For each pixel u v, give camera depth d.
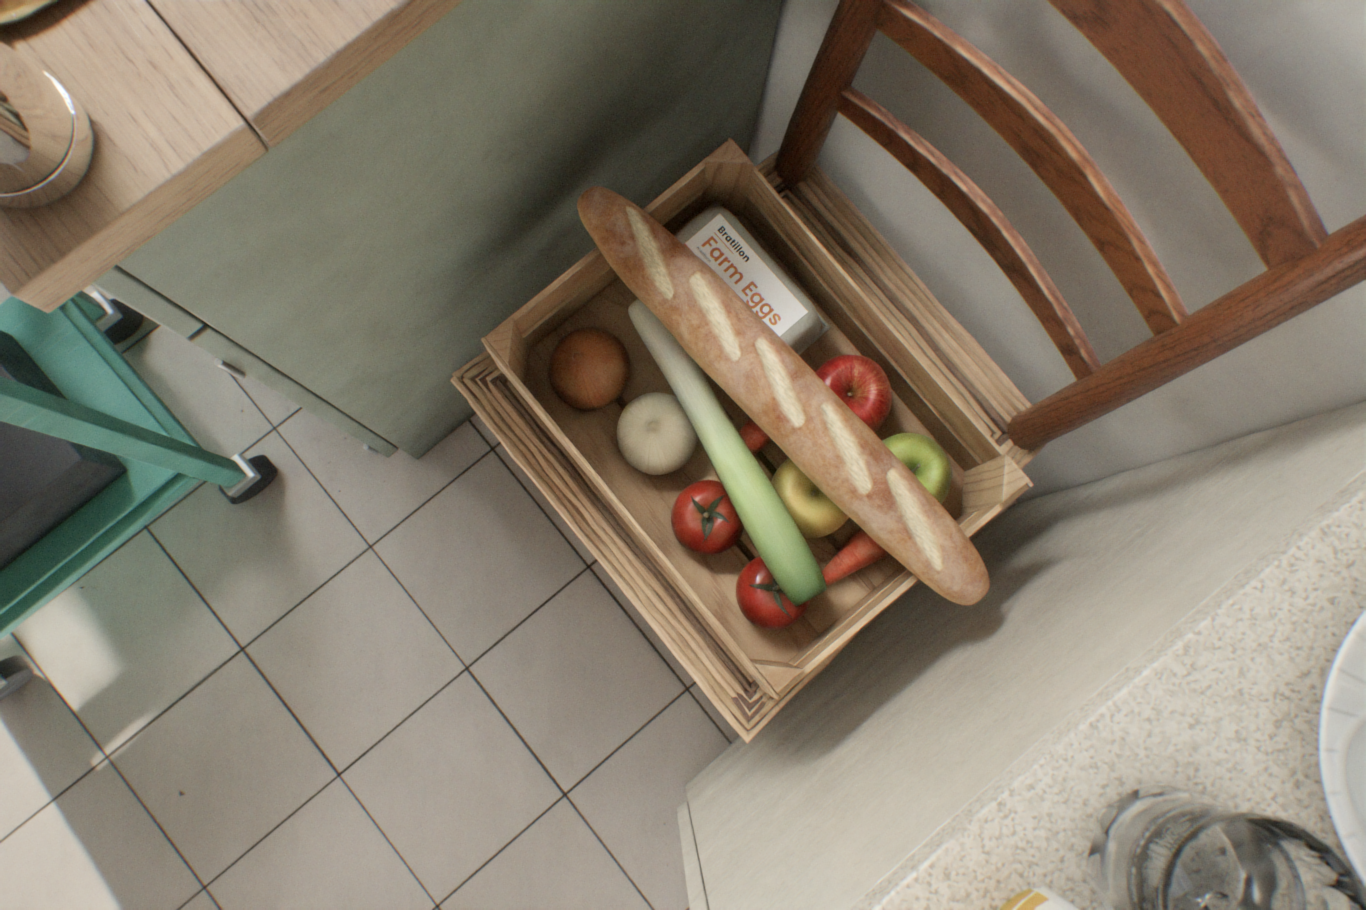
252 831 1.450
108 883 1.443
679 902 1.439
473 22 0.721
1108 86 0.788
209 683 1.473
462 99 0.790
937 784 0.710
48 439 1.187
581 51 0.857
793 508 0.971
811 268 1.011
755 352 0.893
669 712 1.467
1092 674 0.682
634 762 1.459
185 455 1.233
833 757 0.976
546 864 1.444
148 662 1.477
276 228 0.761
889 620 1.393
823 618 1.021
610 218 0.917
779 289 0.987
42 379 1.273
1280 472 0.775
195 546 1.495
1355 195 0.680
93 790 1.457
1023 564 1.108
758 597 0.974
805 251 0.986
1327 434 0.778
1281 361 0.840
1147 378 0.823
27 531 1.234
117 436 1.088
